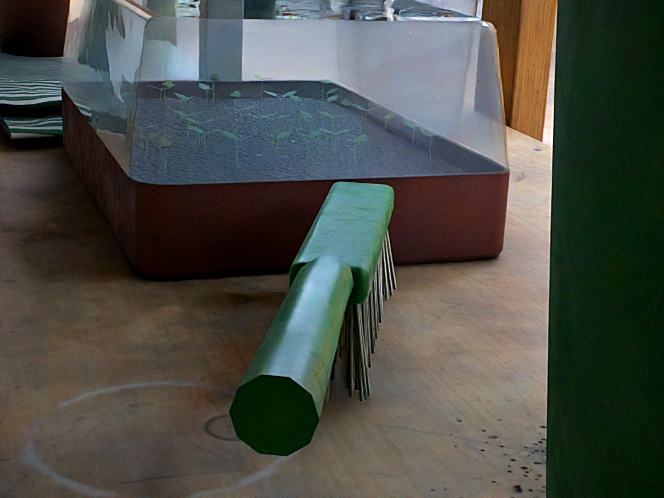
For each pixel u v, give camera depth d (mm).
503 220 718
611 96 249
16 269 668
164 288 648
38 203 802
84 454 460
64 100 919
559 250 291
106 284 650
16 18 1352
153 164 734
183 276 662
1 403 500
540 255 741
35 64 1316
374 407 512
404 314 626
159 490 435
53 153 945
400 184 687
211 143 809
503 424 502
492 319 625
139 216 648
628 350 255
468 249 714
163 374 536
